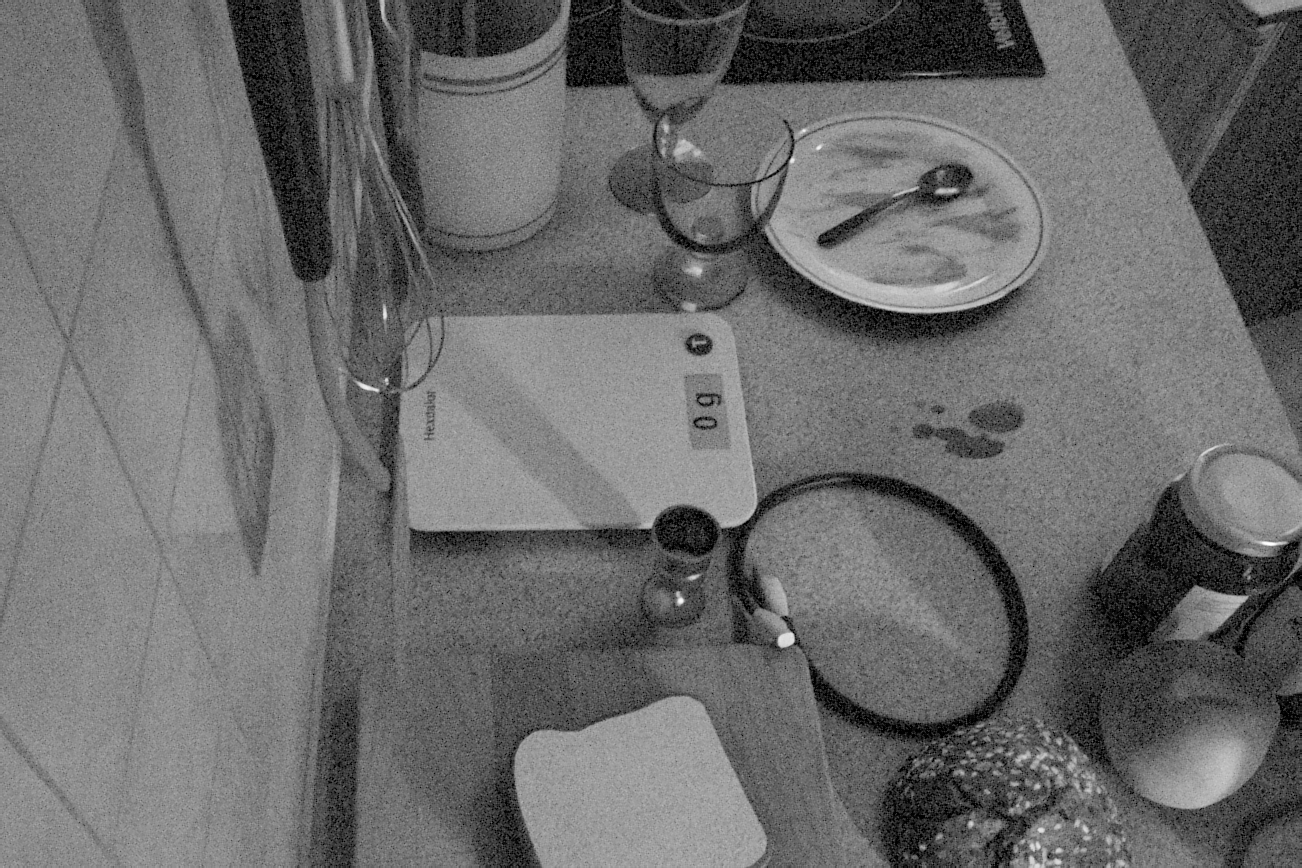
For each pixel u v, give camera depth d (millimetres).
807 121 959
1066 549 742
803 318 849
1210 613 659
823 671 703
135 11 378
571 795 617
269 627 575
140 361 379
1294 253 1885
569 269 880
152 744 387
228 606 493
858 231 882
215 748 468
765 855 597
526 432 779
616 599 732
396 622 459
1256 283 1921
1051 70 984
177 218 423
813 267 850
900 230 882
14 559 281
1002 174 896
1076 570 734
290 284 641
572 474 760
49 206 305
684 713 639
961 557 741
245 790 520
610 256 886
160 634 397
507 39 869
